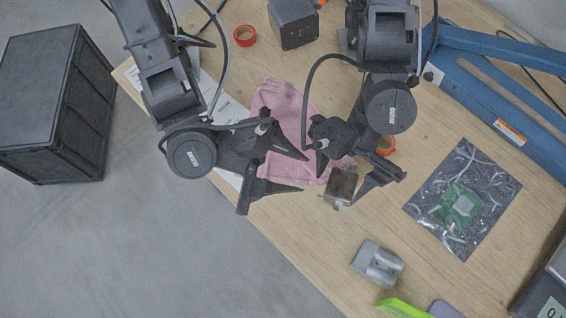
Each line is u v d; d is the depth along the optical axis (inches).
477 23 34.12
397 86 18.10
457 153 29.47
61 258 64.74
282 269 61.57
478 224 27.27
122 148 72.13
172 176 69.14
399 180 21.68
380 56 19.59
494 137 29.73
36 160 60.54
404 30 18.71
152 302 60.92
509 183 28.21
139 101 33.54
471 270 26.08
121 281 62.55
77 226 66.83
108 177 70.05
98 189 69.29
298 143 30.32
